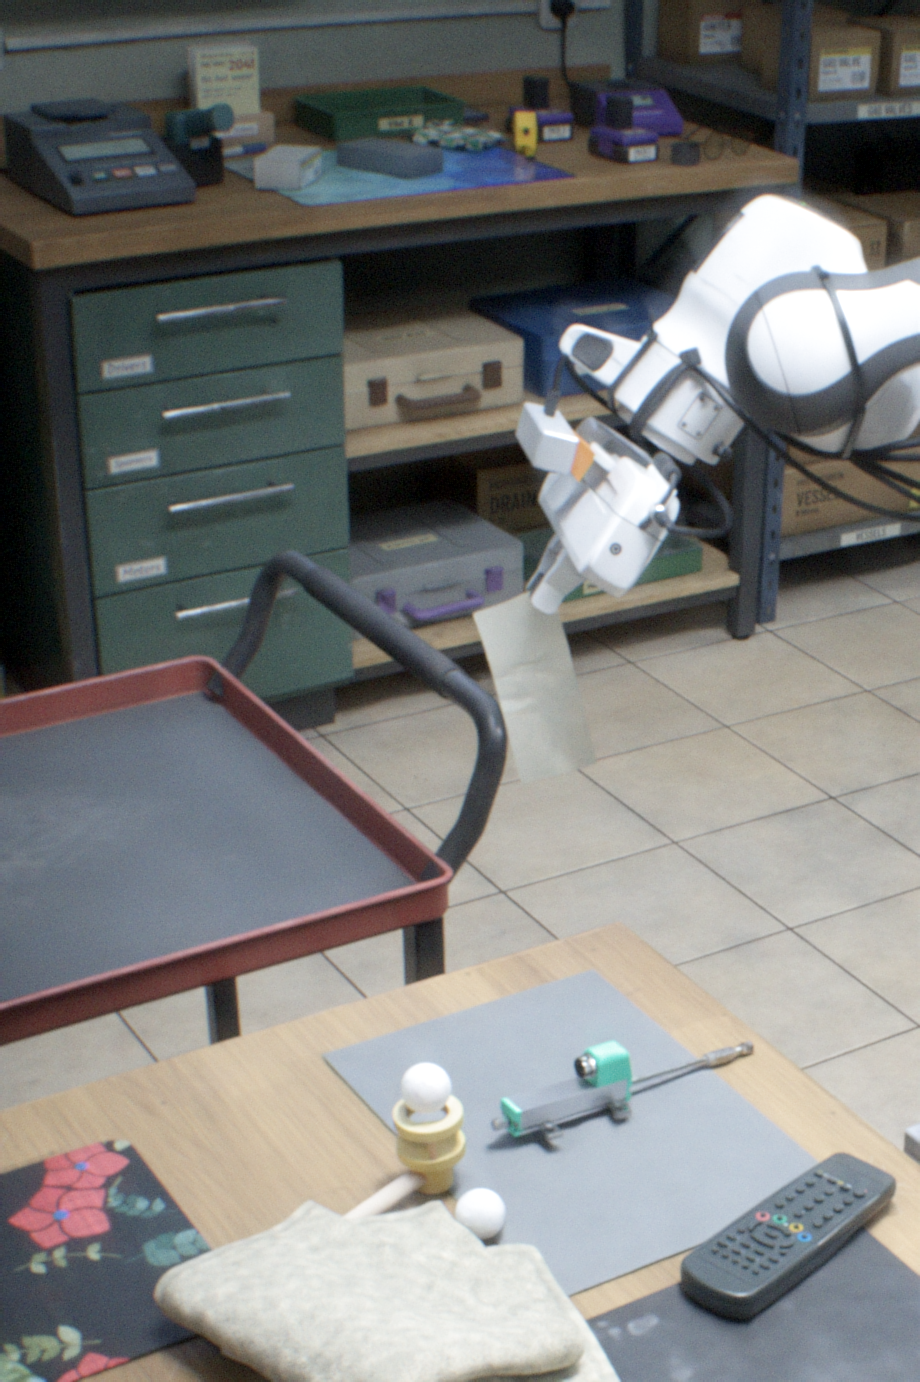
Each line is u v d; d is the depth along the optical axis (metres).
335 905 1.701
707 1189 1.405
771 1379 1.260
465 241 4.094
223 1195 1.364
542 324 3.755
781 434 1.475
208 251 3.200
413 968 1.724
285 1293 1.205
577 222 3.556
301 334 3.338
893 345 1.370
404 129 3.688
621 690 3.953
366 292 4.019
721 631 4.203
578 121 3.848
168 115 3.259
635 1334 1.284
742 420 1.472
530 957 1.624
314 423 3.421
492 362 3.647
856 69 3.836
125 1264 1.297
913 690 4.041
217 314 3.198
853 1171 1.400
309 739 3.711
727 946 3.247
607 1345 1.274
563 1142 1.435
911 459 1.472
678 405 1.481
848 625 4.271
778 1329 1.297
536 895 3.329
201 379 3.272
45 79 3.482
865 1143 1.462
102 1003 1.550
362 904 1.648
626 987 1.600
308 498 3.474
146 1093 1.447
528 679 1.583
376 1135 1.429
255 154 3.528
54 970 1.595
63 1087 2.831
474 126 3.799
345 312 4.012
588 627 3.949
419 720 3.796
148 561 3.352
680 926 3.284
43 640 3.590
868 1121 2.906
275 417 3.375
